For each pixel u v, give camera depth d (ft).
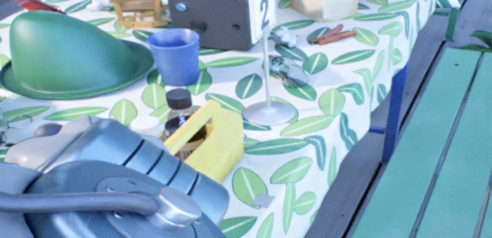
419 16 4.342
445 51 5.287
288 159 2.630
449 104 4.559
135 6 3.792
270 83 3.194
